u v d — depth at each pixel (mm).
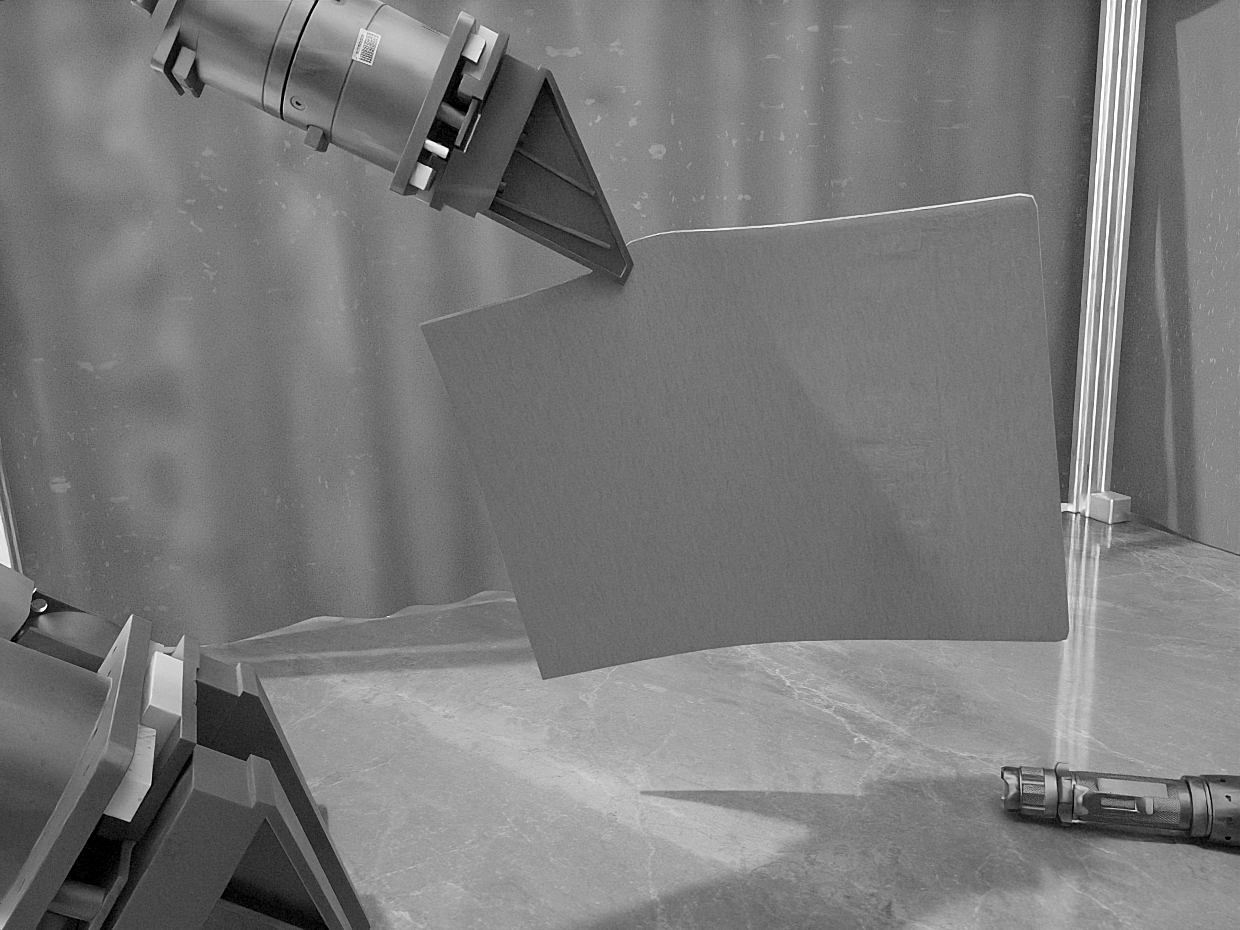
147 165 723
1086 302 1011
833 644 755
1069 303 1046
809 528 488
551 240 440
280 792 244
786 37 872
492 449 485
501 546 510
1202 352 930
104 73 707
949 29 926
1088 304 1010
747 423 474
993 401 430
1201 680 672
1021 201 390
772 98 882
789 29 870
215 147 741
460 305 837
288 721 669
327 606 855
